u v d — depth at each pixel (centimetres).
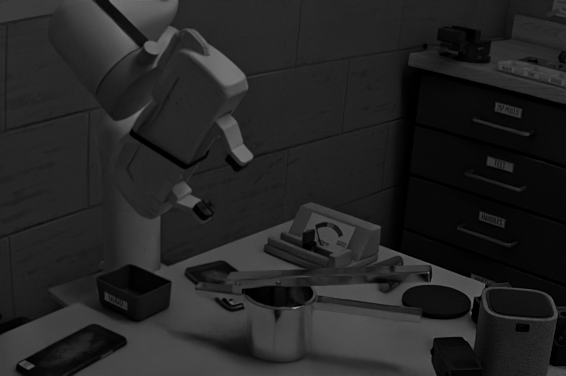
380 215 295.8
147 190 87.2
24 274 179.0
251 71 221.7
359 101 265.4
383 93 274.2
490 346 116.5
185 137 81.9
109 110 81.9
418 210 289.3
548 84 255.1
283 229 155.9
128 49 80.8
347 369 117.8
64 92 172.6
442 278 147.0
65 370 104.4
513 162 267.8
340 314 131.0
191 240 224.2
